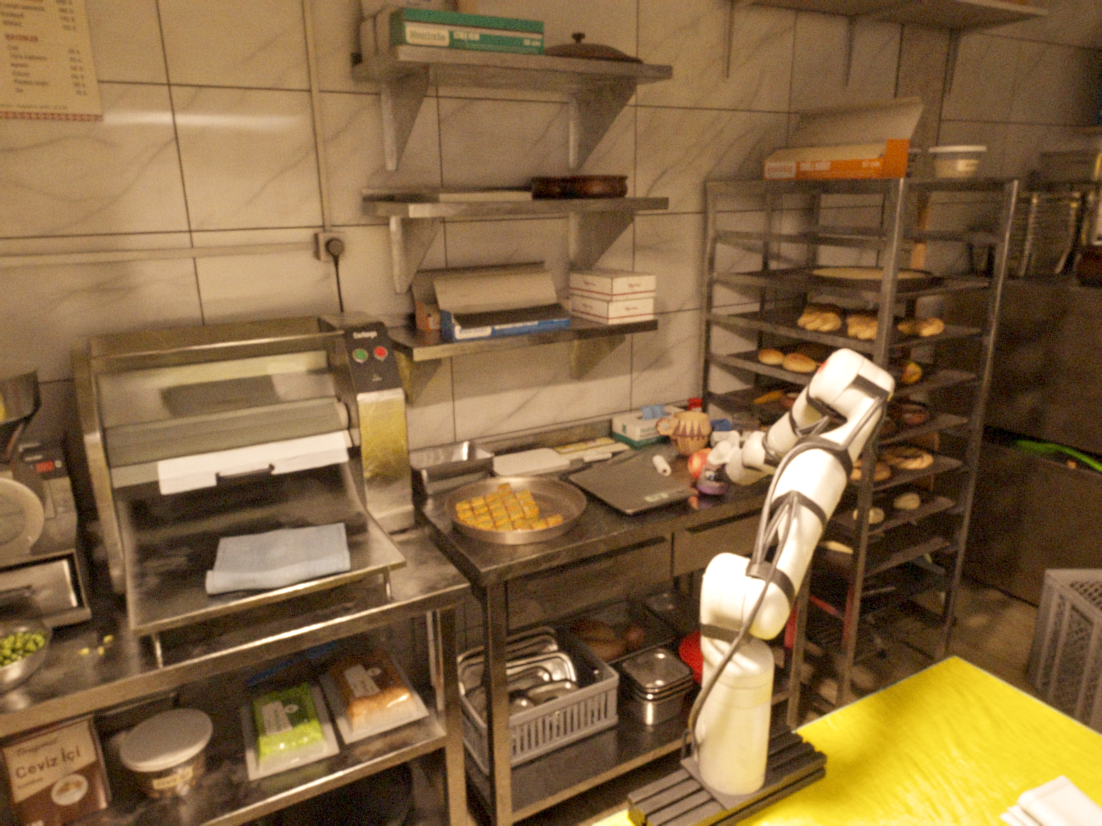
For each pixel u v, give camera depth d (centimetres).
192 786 147.3
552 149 206.8
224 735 160.9
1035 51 298.4
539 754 194.7
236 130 168.2
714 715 103.5
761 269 248.9
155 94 159.2
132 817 140.2
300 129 174.6
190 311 172.5
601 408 236.2
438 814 181.8
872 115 202.8
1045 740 121.3
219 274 173.7
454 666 157.1
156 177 162.9
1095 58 319.0
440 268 195.1
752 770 104.4
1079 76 316.5
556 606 169.7
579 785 186.9
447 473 190.3
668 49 217.1
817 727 124.9
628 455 212.0
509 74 170.4
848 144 206.0
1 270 153.6
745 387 264.8
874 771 115.4
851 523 215.8
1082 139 328.6
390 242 191.2
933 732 123.4
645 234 228.6
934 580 233.3
